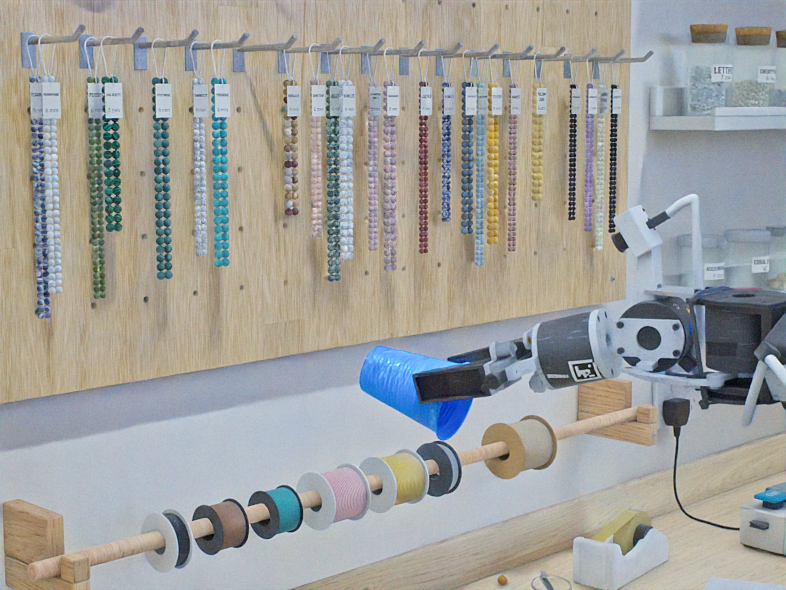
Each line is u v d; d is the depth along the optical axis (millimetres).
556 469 1837
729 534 1904
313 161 1386
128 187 1294
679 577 1730
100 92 1246
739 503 2052
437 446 1528
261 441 1472
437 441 1548
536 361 1117
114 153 1235
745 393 1022
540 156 1633
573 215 1752
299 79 1429
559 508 1823
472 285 1646
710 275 1913
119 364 1305
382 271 1539
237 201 1386
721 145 2046
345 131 1434
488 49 1628
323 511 1409
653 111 1903
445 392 1149
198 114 1325
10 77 1199
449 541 1680
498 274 1678
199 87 1323
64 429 1300
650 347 1088
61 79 1234
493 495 1750
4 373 1221
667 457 2021
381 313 1544
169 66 1314
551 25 1705
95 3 1252
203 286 1366
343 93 1425
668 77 1935
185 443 1401
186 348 1358
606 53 1788
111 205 1283
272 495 1365
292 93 1403
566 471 1853
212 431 1424
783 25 2138
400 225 1552
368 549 1601
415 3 1537
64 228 1250
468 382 1130
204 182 1339
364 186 1507
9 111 1202
